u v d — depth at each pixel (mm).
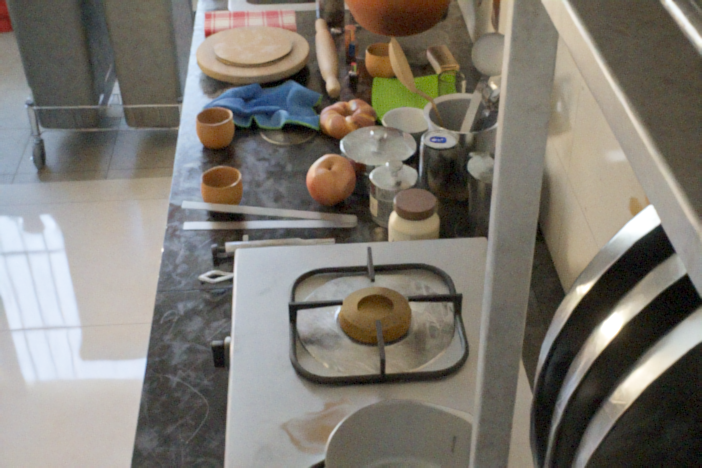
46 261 2913
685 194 227
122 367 2554
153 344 1376
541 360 442
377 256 1370
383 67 1966
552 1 332
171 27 3091
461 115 1680
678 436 400
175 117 3277
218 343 1261
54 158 3370
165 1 3032
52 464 2299
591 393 426
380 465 1022
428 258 1365
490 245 466
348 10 2270
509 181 440
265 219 1613
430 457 1017
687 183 231
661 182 238
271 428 1118
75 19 3060
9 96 3724
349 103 1869
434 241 1397
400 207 1461
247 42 2042
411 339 1232
